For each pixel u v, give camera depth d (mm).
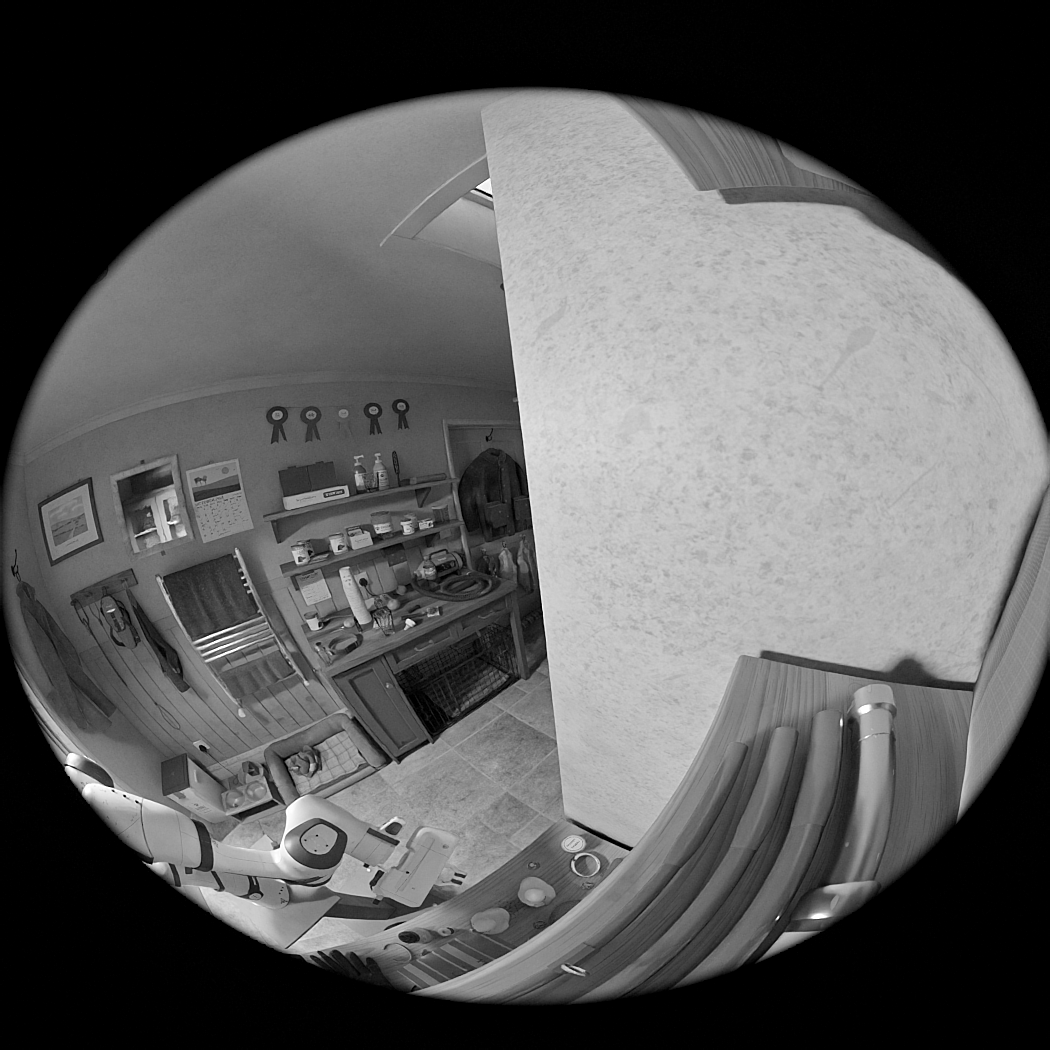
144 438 560
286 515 1046
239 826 494
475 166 148
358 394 1355
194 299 225
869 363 56
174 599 743
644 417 143
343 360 1088
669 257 88
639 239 89
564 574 221
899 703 56
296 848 147
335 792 967
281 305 481
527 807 1003
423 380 1612
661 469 148
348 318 719
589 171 62
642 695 209
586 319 136
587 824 419
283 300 461
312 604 1374
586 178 68
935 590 59
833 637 106
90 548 389
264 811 681
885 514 76
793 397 90
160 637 688
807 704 85
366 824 278
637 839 319
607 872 276
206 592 875
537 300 148
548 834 405
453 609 1458
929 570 62
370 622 1357
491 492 2278
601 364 145
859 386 66
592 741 278
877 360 53
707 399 118
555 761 1287
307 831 190
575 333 145
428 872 229
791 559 116
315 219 192
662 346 119
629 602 191
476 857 708
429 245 416
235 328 472
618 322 126
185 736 687
